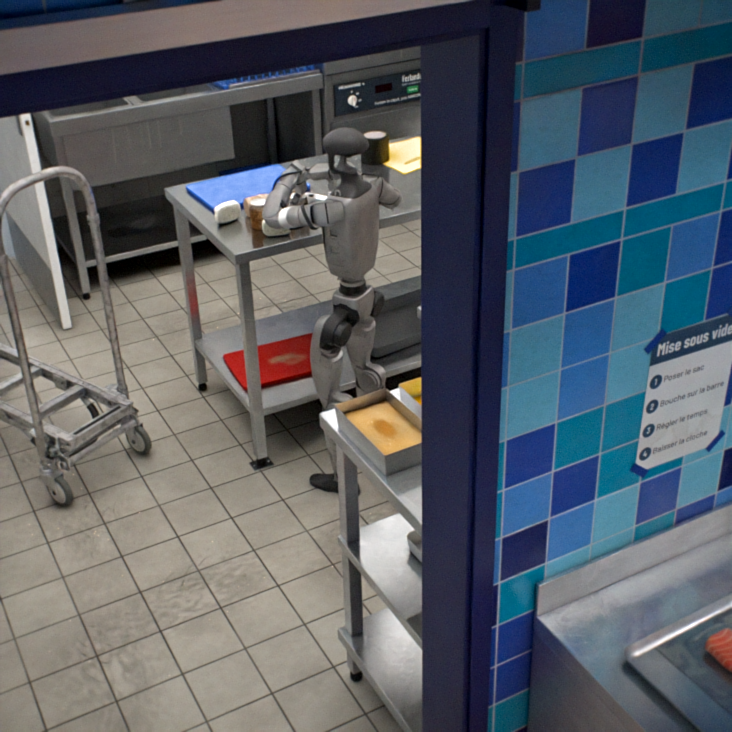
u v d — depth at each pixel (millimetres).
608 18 1556
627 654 1993
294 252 5706
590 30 1550
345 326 3548
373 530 2905
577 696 2035
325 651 3249
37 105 1223
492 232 1613
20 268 5643
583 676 1994
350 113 5488
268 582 3517
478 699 2122
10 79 1190
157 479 4021
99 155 5002
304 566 3578
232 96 5162
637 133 1681
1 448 4232
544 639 2091
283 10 1252
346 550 2855
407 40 1402
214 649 3273
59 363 4784
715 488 2214
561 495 1986
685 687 1934
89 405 4127
